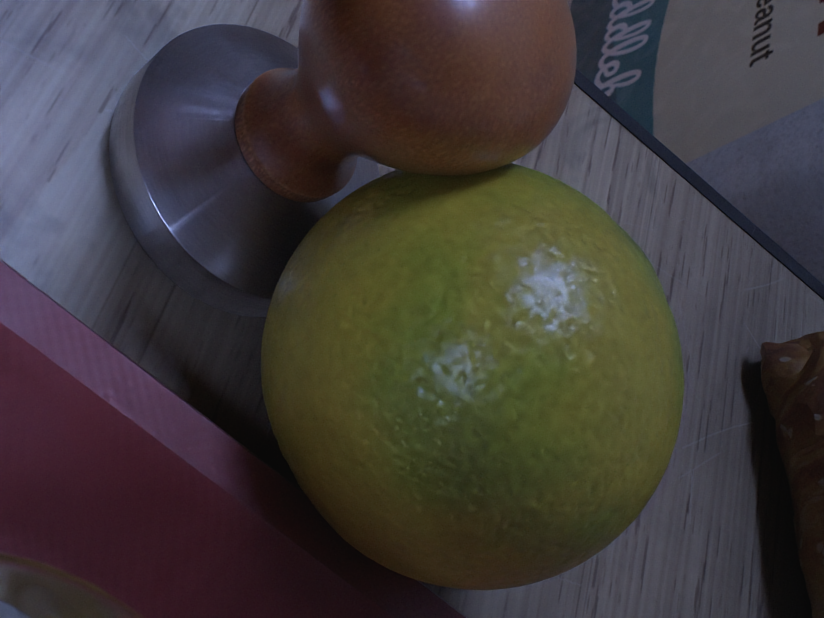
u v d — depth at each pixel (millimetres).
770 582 284
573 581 249
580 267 176
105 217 217
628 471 175
